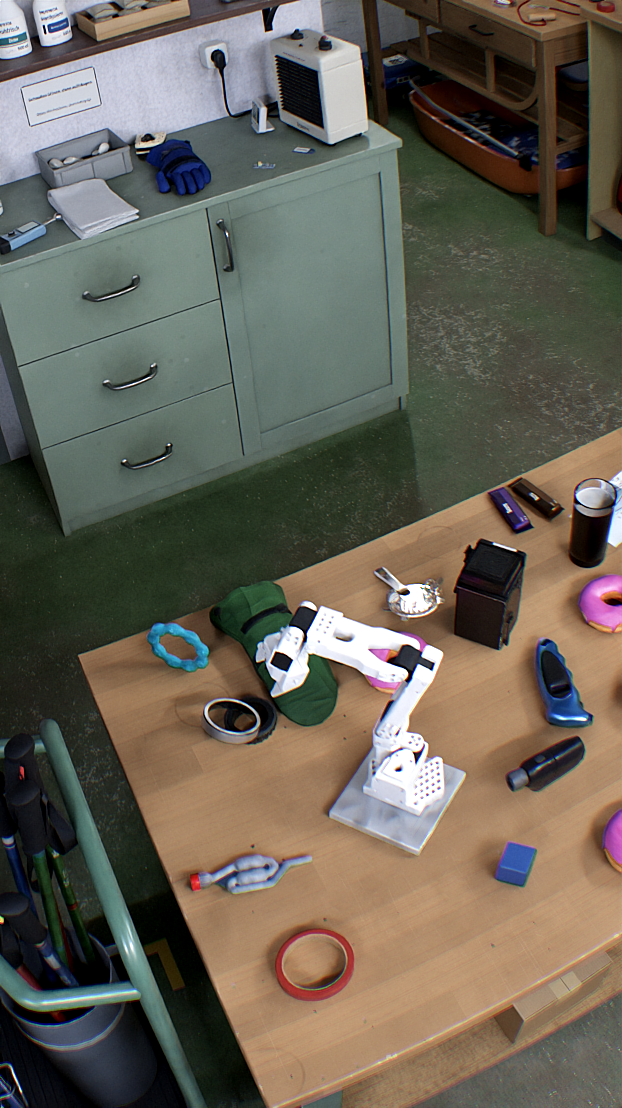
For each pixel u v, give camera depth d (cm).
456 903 113.3
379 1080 139.1
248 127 285.1
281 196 261.3
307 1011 106.5
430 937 110.5
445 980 104.9
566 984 133.1
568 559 154.8
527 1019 130.5
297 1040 103.5
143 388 277.8
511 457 282.5
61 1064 135.6
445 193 412.0
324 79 253.6
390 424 306.4
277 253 270.0
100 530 297.1
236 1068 163.0
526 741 130.3
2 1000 129.0
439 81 463.3
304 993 107.0
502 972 103.4
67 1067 136.0
